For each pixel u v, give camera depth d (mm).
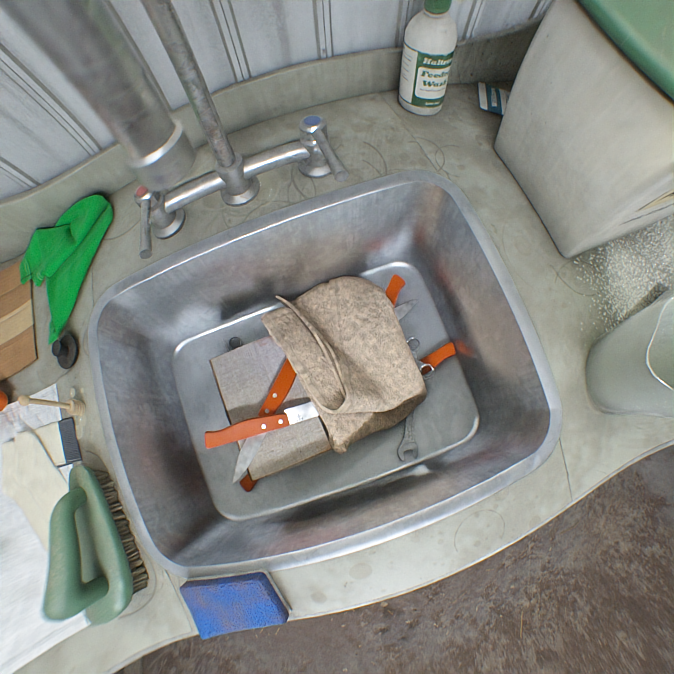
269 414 475
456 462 436
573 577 993
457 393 543
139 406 431
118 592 261
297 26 316
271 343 526
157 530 340
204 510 478
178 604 297
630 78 200
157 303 450
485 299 410
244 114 418
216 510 511
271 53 344
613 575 988
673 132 189
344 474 523
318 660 976
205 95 249
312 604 297
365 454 529
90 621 257
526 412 383
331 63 372
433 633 981
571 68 229
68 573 235
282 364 514
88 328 383
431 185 405
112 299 392
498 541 302
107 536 277
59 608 228
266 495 521
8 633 299
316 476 525
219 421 552
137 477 358
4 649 297
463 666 944
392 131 428
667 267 362
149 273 394
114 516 311
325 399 460
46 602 226
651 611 965
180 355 582
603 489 1068
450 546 306
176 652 1004
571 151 266
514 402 409
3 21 253
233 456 538
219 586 275
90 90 65
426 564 303
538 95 270
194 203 417
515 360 382
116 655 287
